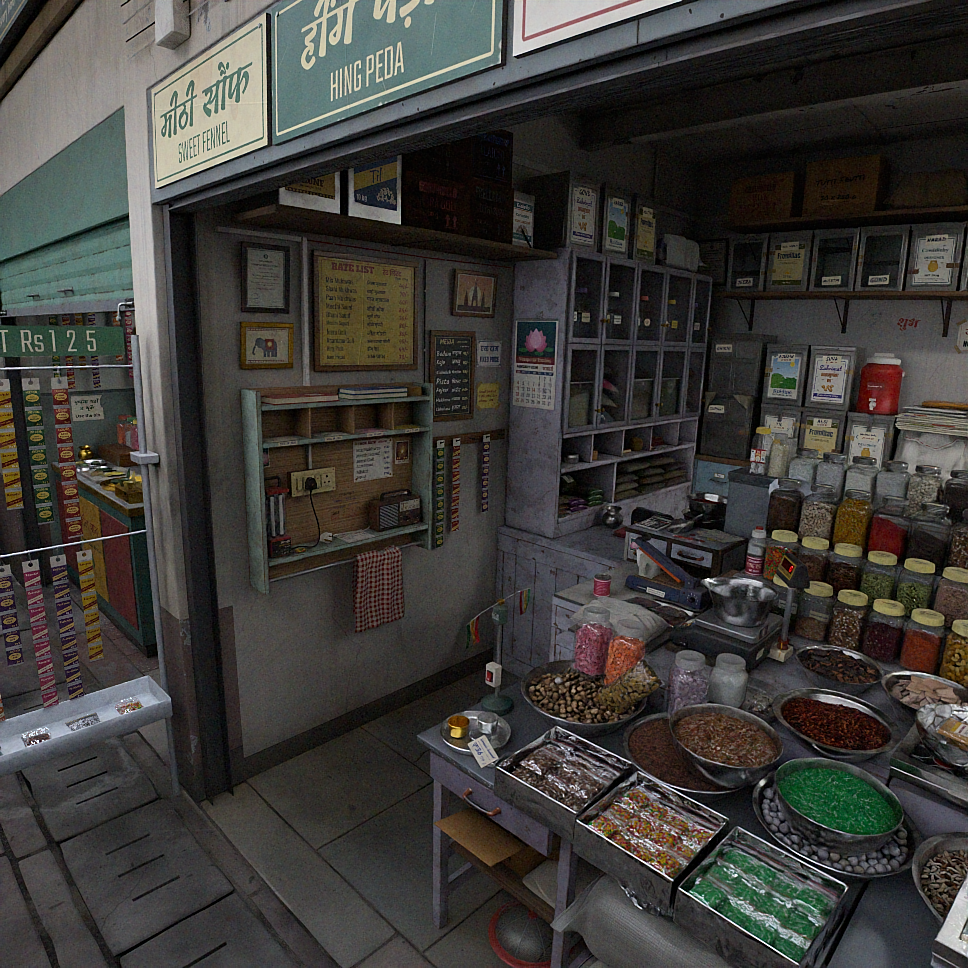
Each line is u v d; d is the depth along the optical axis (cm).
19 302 359.6
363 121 121.8
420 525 286.0
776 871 125.3
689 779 150.9
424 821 238.2
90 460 434.0
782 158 390.7
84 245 261.9
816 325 391.7
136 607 342.9
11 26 262.2
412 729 295.5
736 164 410.5
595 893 140.3
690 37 81.5
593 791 146.4
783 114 271.3
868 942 114.9
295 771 263.2
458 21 100.8
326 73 125.8
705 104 292.1
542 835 149.4
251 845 222.8
